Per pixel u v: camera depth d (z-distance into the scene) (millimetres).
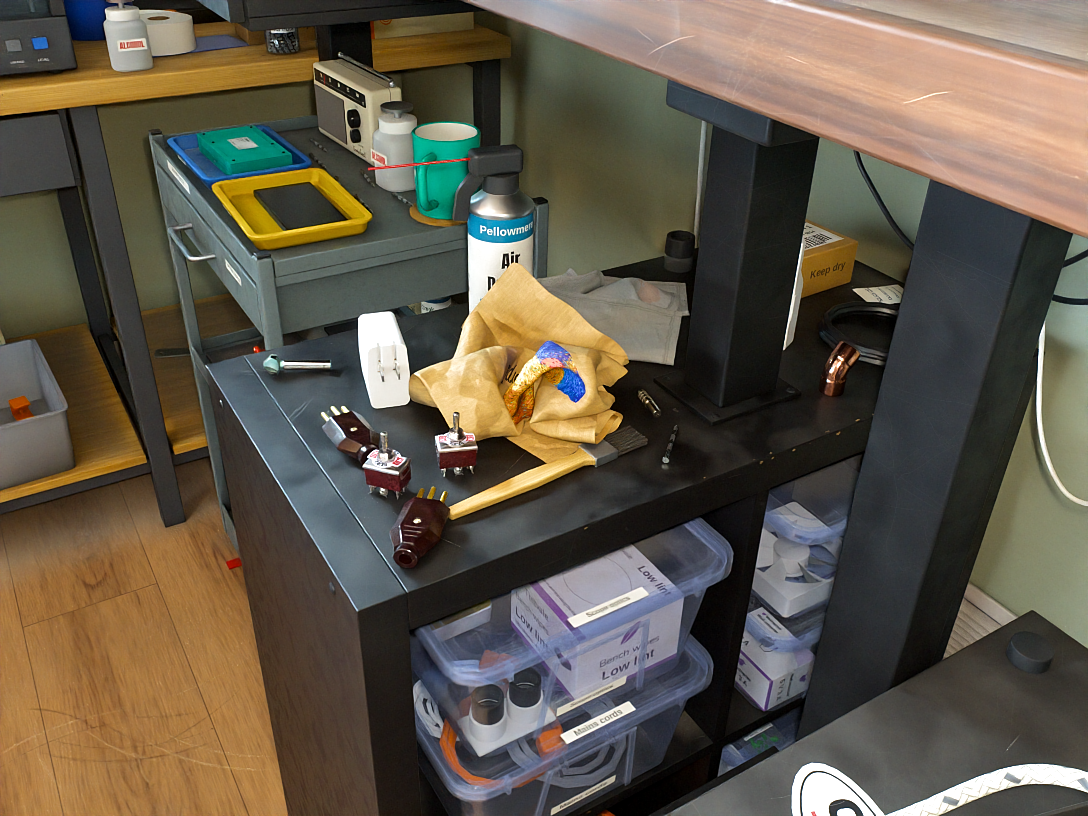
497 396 841
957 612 1224
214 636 1690
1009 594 1232
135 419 1966
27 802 1409
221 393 923
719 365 890
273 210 1179
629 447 849
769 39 315
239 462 936
